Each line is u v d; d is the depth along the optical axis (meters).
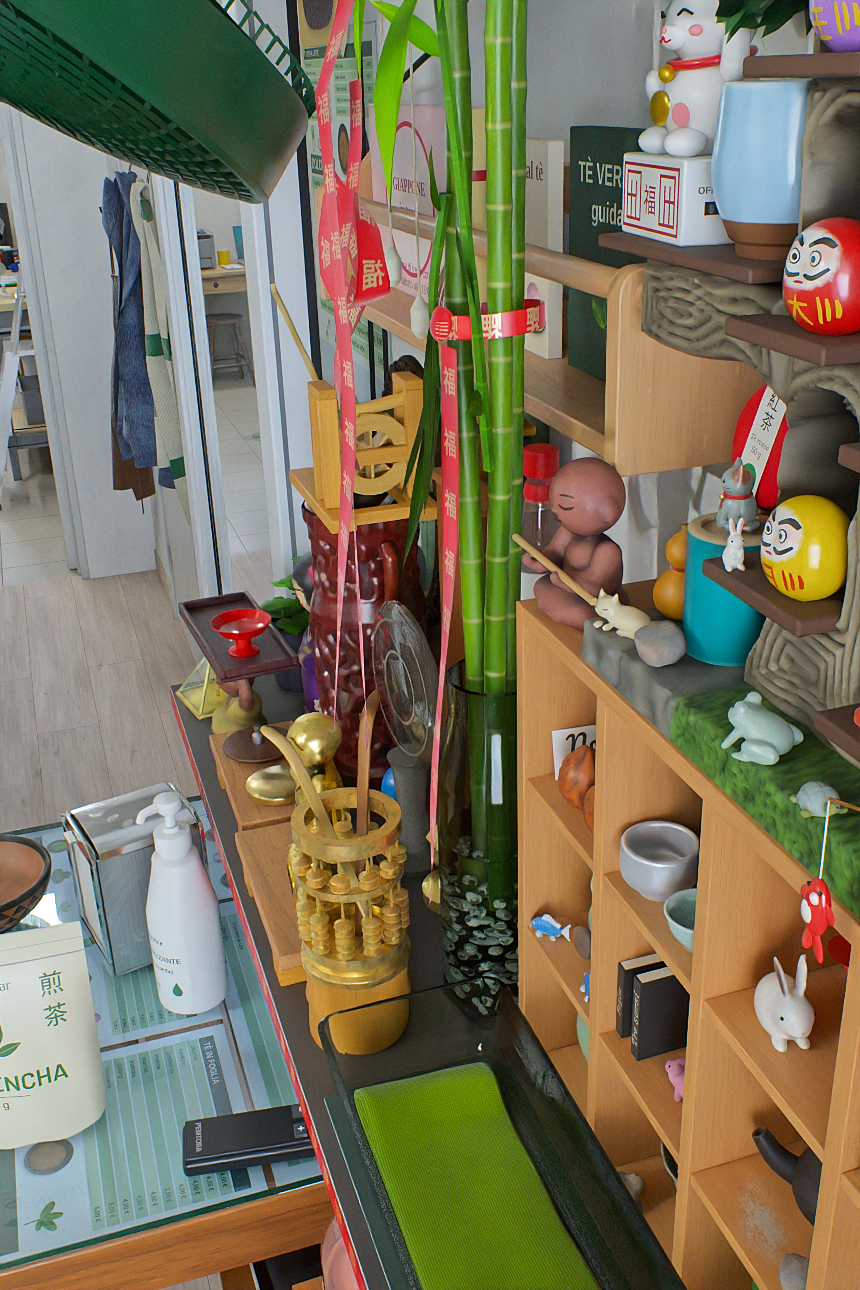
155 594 4.978
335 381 0.821
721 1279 0.694
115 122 0.737
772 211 0.518
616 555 0.695
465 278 0.656
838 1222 0.519
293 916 0.999
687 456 0.721
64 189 4.576
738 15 0.519
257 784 1.166
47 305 4.709
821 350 0.470
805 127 0.486
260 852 1.083
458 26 0.694
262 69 0.730
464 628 0.847
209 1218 0.970
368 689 1.197
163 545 4.837
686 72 0.577
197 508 2.295
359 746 0.880
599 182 0.811
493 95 0.667
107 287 4.752
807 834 0.496
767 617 0.537
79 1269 0.948
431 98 1.186
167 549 4.611
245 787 1.184
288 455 1.442
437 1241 0.743
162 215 2.085
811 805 0.492
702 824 0.573
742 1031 0.583
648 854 0.695
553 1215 0.762
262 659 1.265
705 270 0.546
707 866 0.575
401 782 1.099
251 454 1.759
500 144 0.677
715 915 0.585
